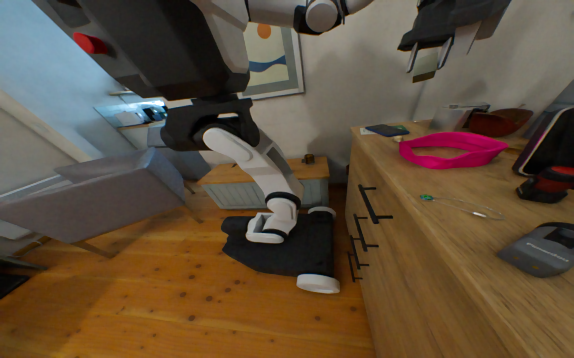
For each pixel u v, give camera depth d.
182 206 1.235
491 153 0.292
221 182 1.190
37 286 1.075
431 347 0.247
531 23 0.457
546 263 0.139
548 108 0.350
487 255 0.174
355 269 0.893
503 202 0.233
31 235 1.411
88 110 1.818
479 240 0.189
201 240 1.232
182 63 0.293
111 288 0.991
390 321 0.411
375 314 0.544
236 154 0.456
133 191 1.000
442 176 0.305
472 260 0.171
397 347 0.378
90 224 0.995
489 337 0.155
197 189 1.956
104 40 0.291
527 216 0.208
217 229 1.312
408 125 0.608
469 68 0.647
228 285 0.911
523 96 0.485
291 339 0.681
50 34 1.590
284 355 0.643
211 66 0.306
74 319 0.865
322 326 0.704
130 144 2.201
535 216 0.206
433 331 0.240
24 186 1.378
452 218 0.221
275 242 0.851
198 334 0.738
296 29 0.451
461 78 0.686
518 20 0.485
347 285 0.830
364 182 0.567
